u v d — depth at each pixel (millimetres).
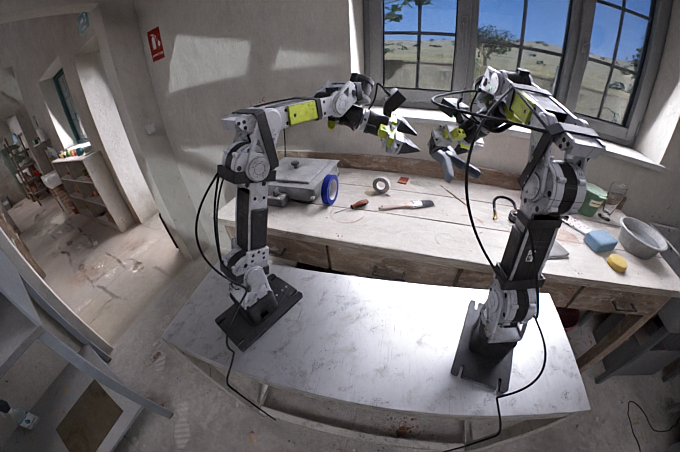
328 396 409
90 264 1931
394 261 754
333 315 566
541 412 326
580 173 255
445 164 581
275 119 384
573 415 323
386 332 521
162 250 2117
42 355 743
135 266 1923
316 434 949
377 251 740
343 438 932
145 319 1454
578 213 826
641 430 600
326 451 883
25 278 699
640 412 675
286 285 634
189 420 948
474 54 930
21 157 3708
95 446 578
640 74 638
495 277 405
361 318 556
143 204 2531
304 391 418
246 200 432
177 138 1511
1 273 383
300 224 841
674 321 530
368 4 932
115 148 2044
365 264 802
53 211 3176
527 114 299
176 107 1350
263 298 521
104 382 627
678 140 557
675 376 671
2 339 341
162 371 1154
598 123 847
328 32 886
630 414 694
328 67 983
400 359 465
